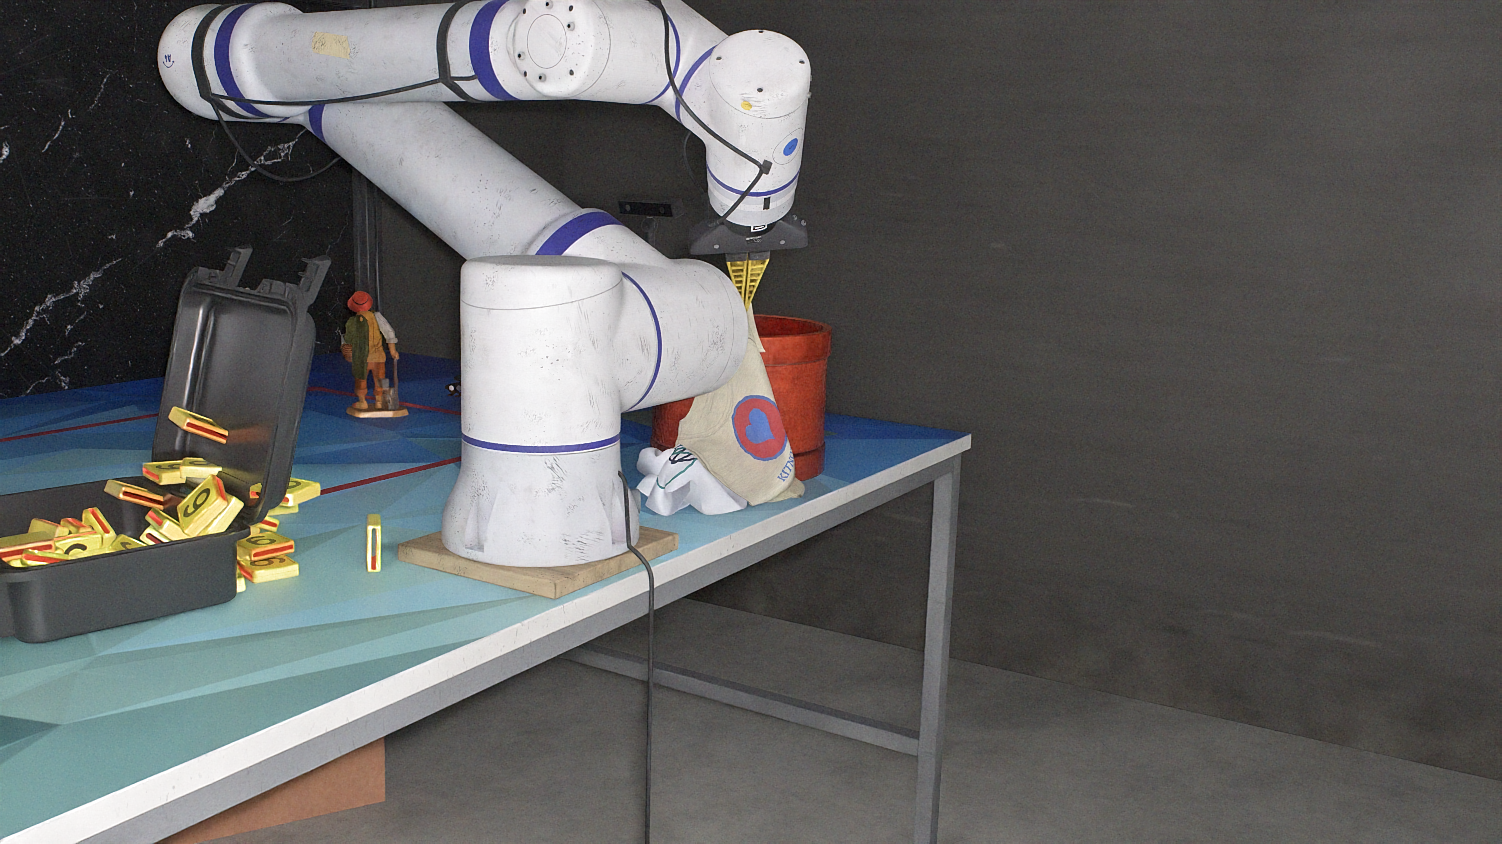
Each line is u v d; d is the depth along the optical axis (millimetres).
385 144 1572
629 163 3321
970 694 2879
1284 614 2699
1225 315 2668
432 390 2269
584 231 1457
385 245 2922
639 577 1331
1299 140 2552
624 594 1313
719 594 3383
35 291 2102
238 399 1305
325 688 1024
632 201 2259
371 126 1583
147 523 1345
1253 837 2303
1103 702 2859
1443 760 2592
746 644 3129
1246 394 2671
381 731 1065
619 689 2845
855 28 2968
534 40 1247
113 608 1114
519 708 2732
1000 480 2959
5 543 1140
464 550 1293
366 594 1240
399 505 1546
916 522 3078
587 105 3357
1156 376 2755
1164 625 2825
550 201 1505
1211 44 2605
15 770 877
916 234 2970
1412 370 2515
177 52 1533
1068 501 2889
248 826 2213
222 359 1342
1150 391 2765
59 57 2088
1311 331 2593
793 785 2438
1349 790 2489
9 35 2018
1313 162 2546
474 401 1288
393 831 2229
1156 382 2756
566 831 2248
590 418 1291
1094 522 2867
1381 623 2610
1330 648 2665
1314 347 2595
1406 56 2442
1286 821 2363
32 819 816
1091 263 2786
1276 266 2607
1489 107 2389
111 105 2171
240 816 2204
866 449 1922
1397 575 2583
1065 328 2834
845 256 3065
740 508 1570
